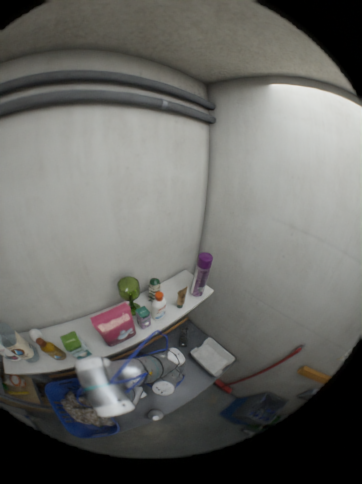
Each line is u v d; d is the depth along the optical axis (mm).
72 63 222
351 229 155
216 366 640
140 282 661
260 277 534
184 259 799
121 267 568
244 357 597
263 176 455
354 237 140
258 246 532
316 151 239
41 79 184
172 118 473
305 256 344
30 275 364
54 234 385
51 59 178
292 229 389
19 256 330
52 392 293
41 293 400
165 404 406
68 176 361
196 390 487
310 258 324
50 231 375
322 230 276
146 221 564
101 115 347
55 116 278
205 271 576
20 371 180
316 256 300
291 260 400
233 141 517
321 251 280
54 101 240
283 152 355
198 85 474
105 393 156
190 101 485
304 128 247
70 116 301
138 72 337
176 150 532
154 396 474
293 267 391
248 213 550
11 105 169
